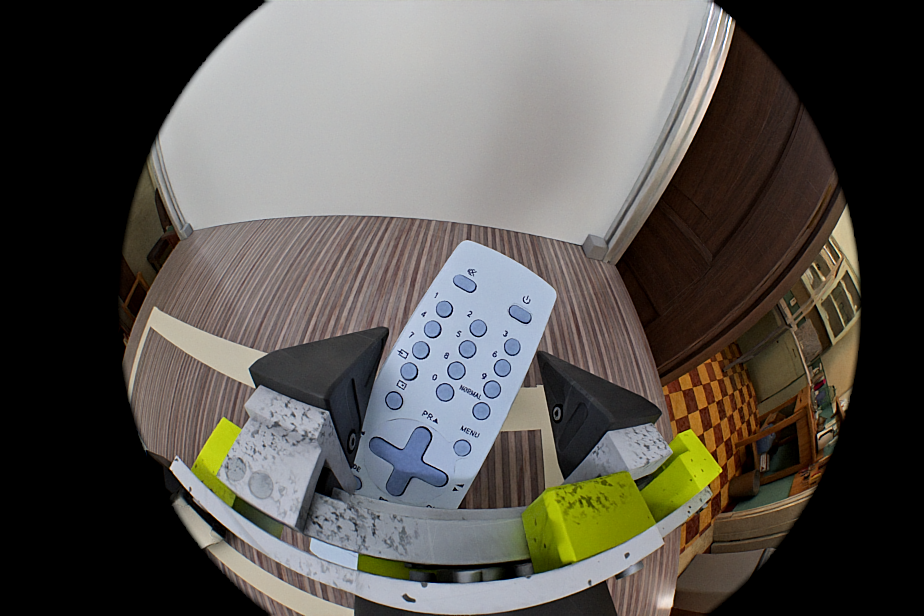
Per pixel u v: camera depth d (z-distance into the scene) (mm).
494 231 309
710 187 230
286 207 239
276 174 192
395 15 79
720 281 245
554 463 151
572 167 237
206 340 115
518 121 195
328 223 259
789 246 104
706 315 277
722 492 696
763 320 1402
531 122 195
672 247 342
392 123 185
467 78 154
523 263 280
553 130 201
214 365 109
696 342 313
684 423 1067
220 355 118
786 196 87
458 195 270
